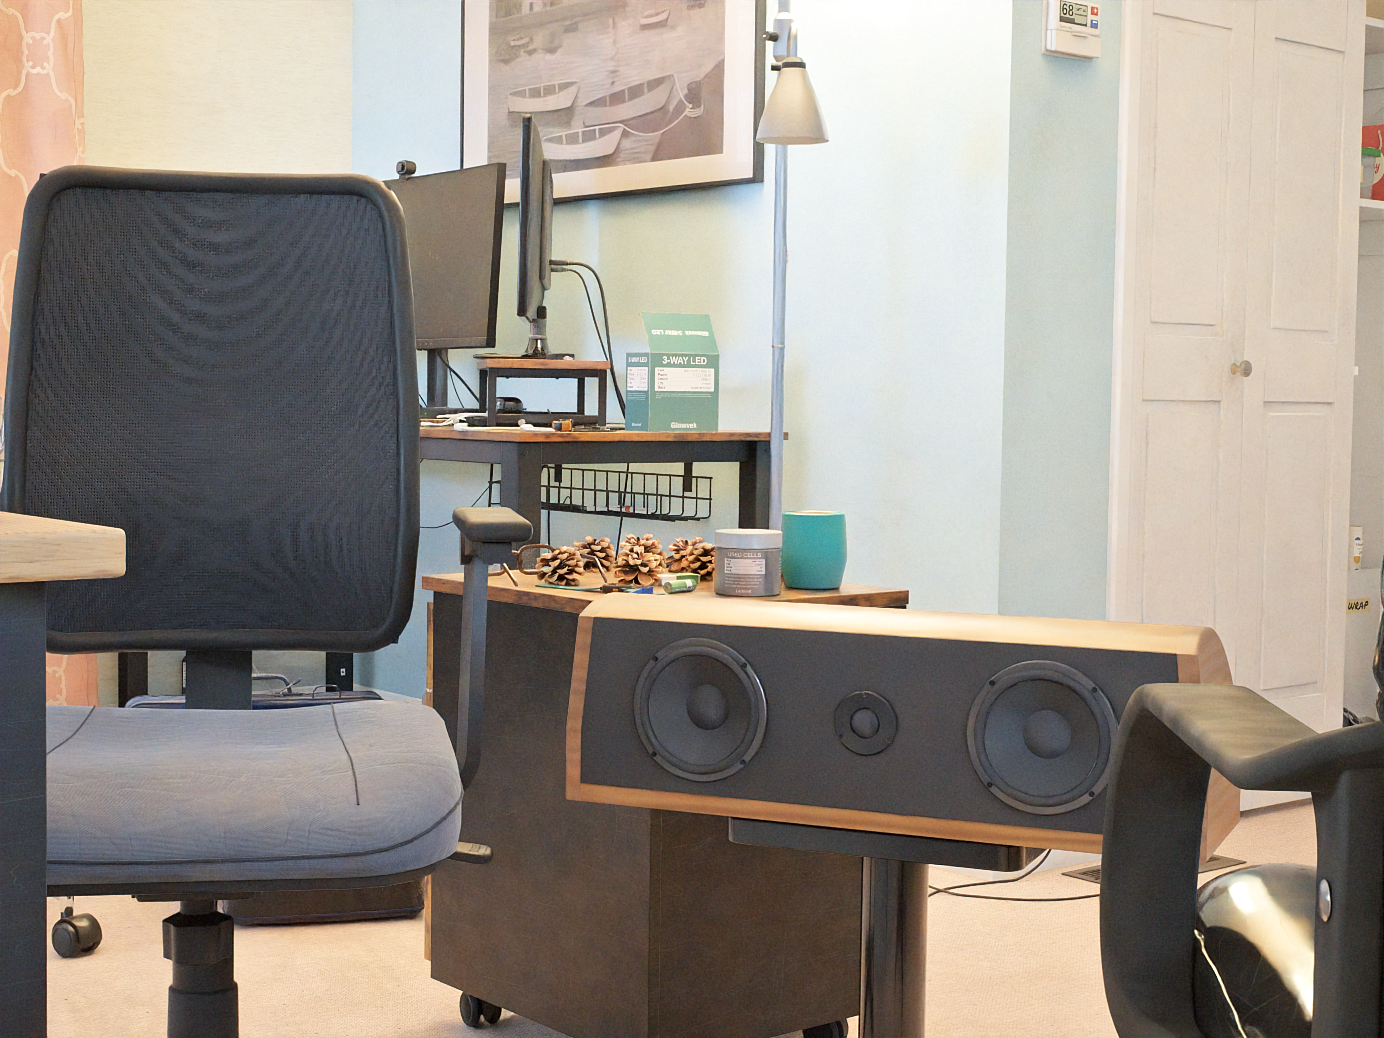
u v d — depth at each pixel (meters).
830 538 2.523
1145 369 3.782
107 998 2.769
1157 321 3.800
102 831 1.801
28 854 1.055
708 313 4.062
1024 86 3.472
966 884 3.465
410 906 3.186
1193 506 3.898
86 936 2.958
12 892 1.050
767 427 3.937
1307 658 4.163
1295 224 4.058
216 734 2.126
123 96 4.706
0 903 1.047
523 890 2.501
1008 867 1.865
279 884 1.836
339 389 2.264
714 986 2.382
